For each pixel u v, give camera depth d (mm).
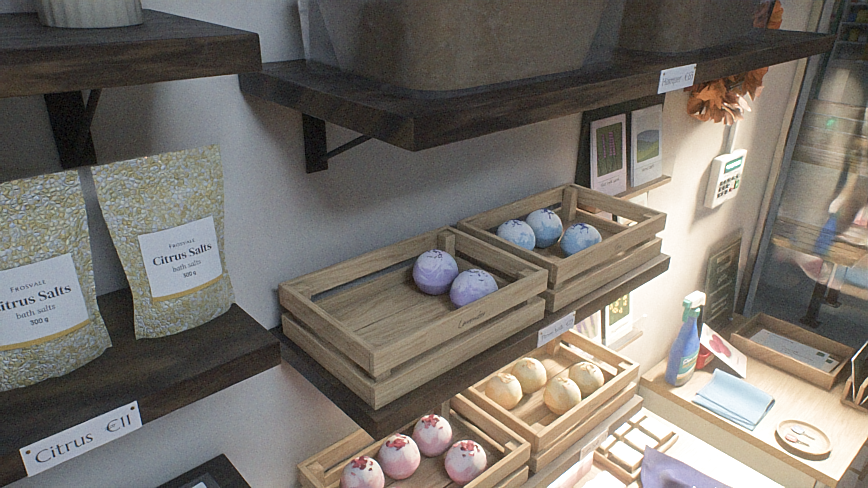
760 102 1713
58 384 525
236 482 791
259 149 732
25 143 573
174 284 573
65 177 503
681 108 1414
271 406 872
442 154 941
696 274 1805
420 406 707
